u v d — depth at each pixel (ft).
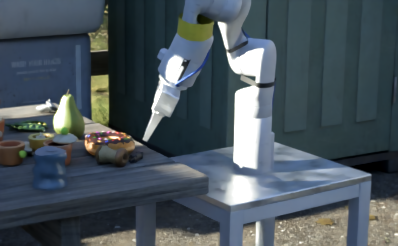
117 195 5.654
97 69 16.945
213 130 13.202
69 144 6.105
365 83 13.926
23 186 5.715
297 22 13.043
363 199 7.764
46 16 13.508
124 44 15.219
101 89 20.356
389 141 14.493
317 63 13.410
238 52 7.551
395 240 11.856
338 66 13.591
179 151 14.109
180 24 5.855
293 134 13.463
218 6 5.754
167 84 5.981
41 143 6.322
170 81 5.969
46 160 5.617
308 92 13.439
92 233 11.975
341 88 13.709
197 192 5.950
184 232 12.048
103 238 11.807
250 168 7.720
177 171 6.058
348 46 13.636
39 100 13.998
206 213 7.224
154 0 14.232
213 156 8.233
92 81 21.614
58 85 14.103
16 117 7.447
